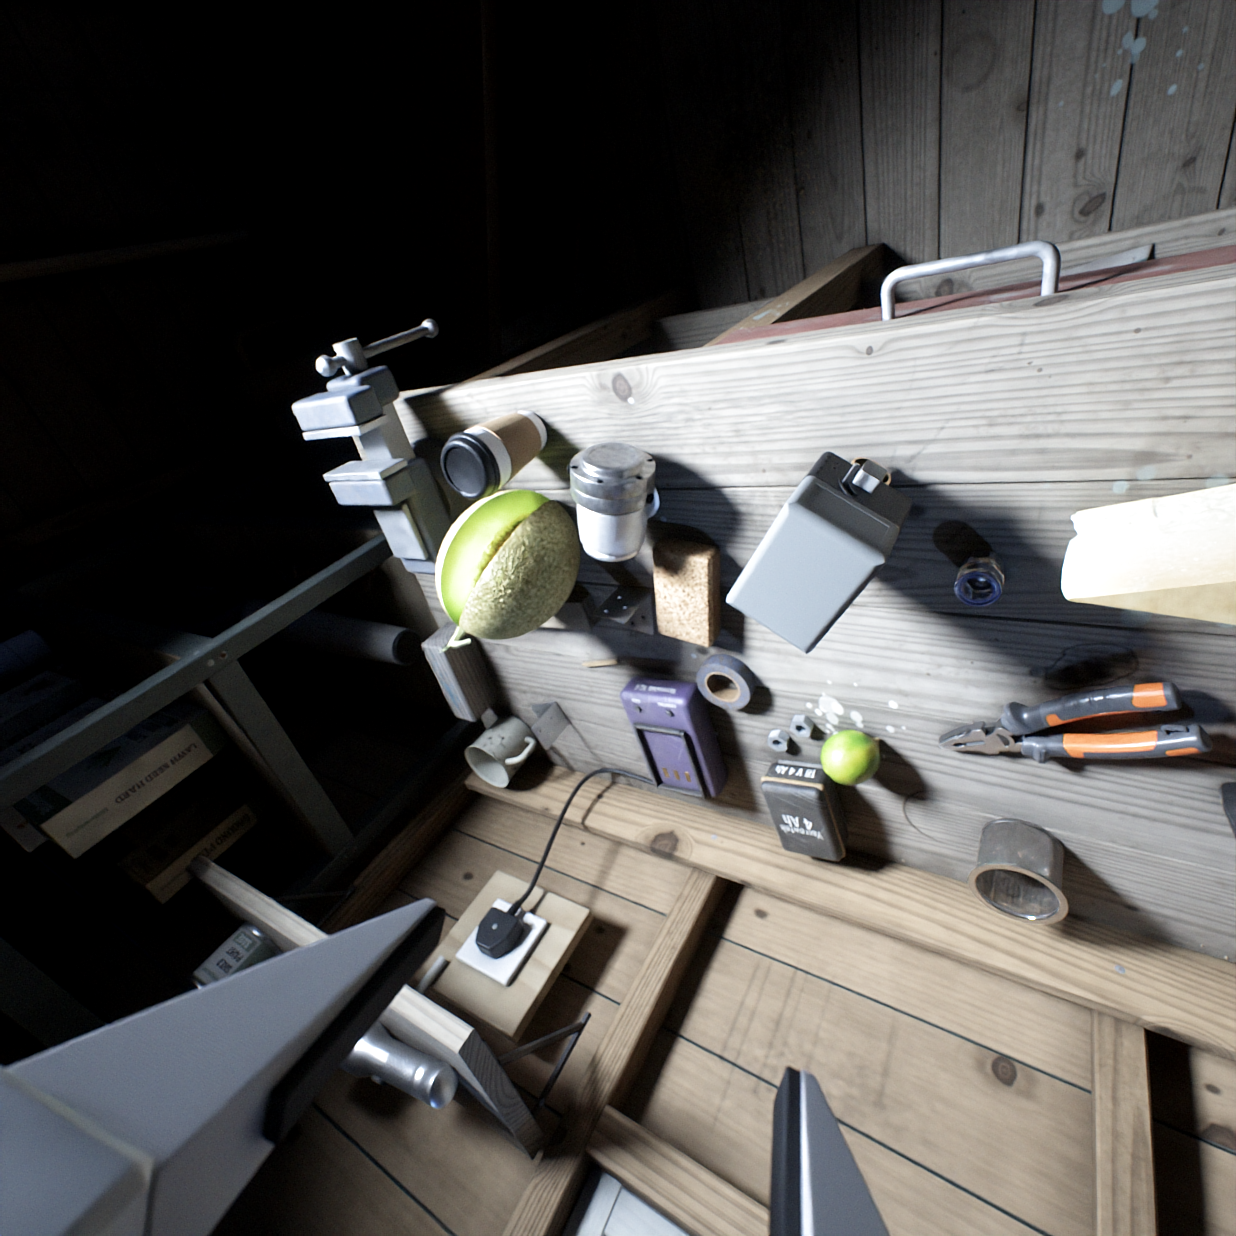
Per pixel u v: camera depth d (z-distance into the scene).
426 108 1.019
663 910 0.853
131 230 1.458
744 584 0.475
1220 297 0.372
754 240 1.291
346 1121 0.731
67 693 1.056
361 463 0.728
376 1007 0.084
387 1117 0.723
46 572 1.336
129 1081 0.062
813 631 0.466
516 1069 0.731
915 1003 0.690
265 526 1.249
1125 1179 0.518
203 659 0.798
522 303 1.453
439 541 0.763
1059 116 0.990
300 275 1.363
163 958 0.991
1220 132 0.922
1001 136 1.032
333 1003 0.076
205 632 1.284
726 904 0.838
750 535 0.617
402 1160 0.685
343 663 1.403
